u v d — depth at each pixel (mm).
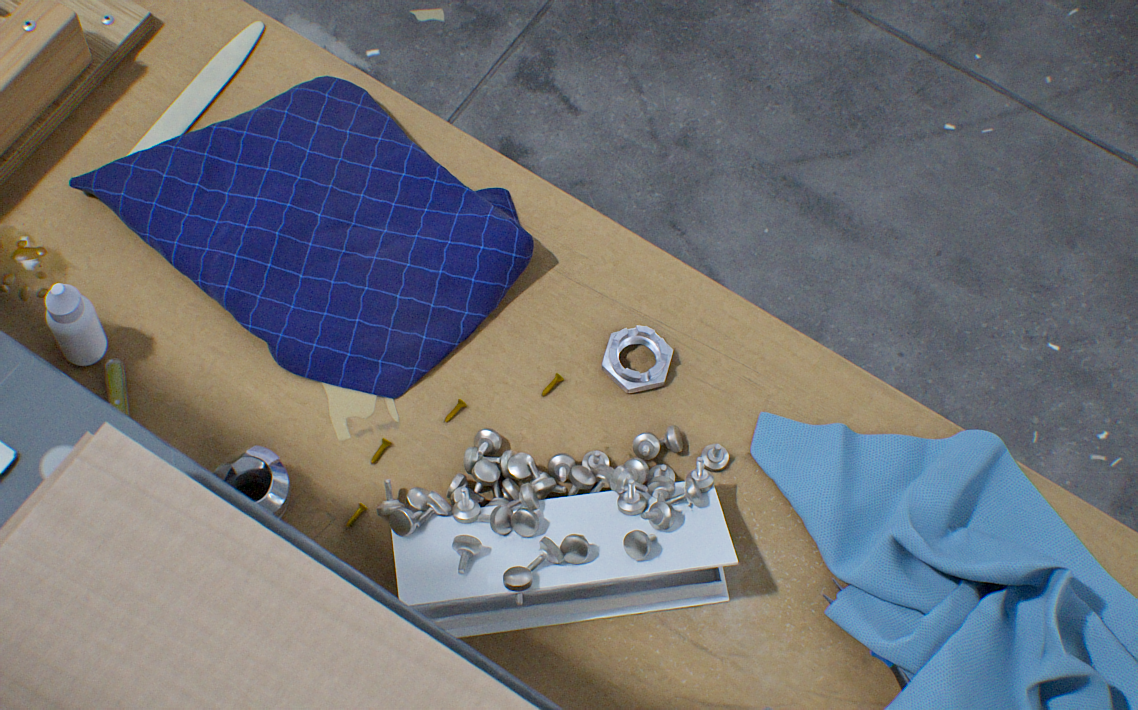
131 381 1241
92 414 621
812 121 2423
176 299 1269
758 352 1264
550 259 1292
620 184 2371
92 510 564
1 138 1282
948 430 1241
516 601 1127
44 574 554
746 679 1160
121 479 569
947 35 2492
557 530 1159
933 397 2247
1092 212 2372
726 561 1132
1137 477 2207
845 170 2390
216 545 560
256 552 559
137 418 1229
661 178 2377
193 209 1278
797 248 2336
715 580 1184
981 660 1138
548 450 1226
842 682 1161
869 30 2492
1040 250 2345
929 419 1245
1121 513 2186
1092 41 2494
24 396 623
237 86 1349
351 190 1281
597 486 1198
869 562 1153
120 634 547
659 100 2431
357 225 1269
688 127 2413
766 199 2367
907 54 2476
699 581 1183
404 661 545
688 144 2402
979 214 2366
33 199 1302
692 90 2440
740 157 2395
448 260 1255
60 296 1169
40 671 541
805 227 2350
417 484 1213
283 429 1228
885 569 1148
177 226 1271
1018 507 1216
